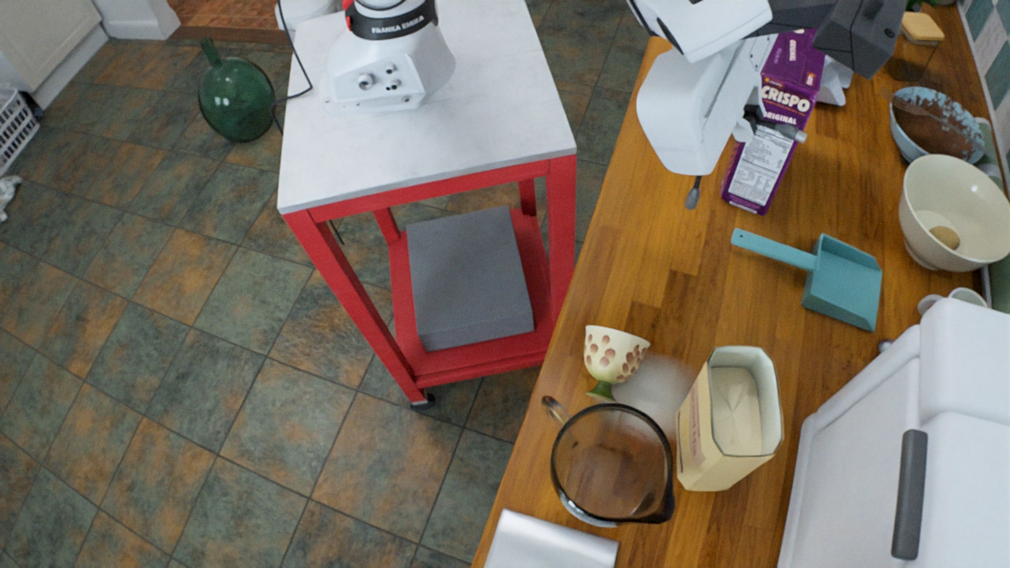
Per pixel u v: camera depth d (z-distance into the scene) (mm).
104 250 1958
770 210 712
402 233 1607
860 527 349
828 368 600
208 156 2152
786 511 528
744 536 521
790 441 564
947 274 643
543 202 1888
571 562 515
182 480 1492
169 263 1893
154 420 1593
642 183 748
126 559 1372
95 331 1774
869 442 380
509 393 1568
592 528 540
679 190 738
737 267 674
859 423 409
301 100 878
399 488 1456
